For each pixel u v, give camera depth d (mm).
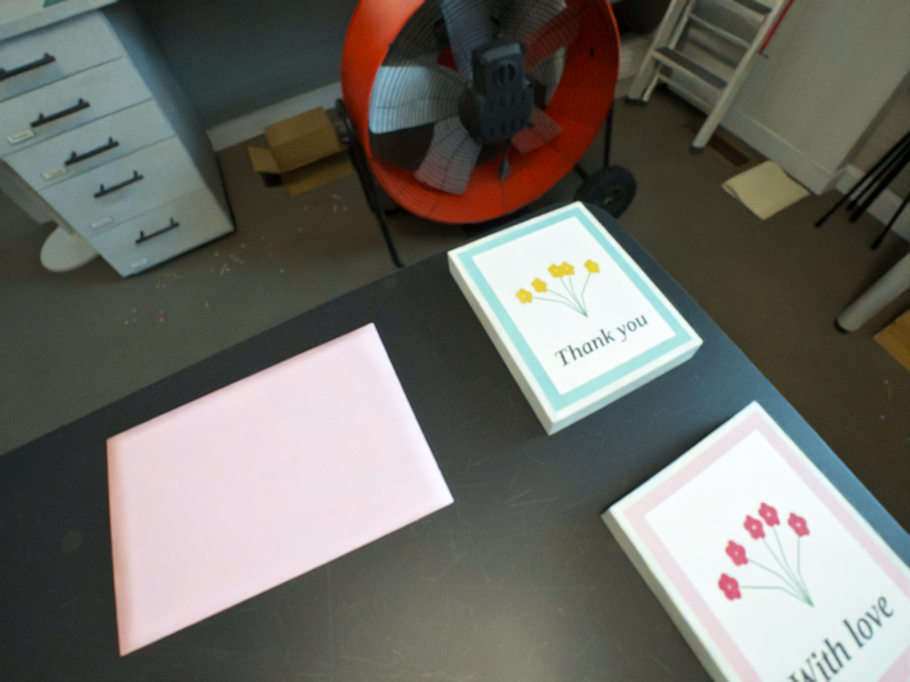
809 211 1373
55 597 234
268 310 1265
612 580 230
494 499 257
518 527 248
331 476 269
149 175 1125
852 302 1175
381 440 280
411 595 232
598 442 272
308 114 1552
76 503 264
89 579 239
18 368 1206
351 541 248
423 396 295
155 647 220
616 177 1196
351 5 1560
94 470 276
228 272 1355
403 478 266
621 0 1887
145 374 1172
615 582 229
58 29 810
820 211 1371
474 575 236
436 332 320
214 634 223
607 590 227
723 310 1184
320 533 251
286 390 301
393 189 1109
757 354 1107
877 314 1149
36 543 251
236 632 224
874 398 1021
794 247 1293
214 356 319
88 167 1030
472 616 225
